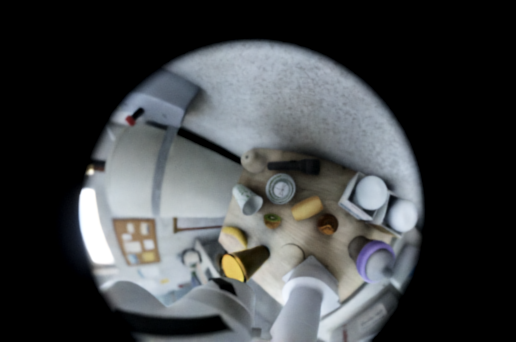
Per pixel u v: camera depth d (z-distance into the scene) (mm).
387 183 82
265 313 1190
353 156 118
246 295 84
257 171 321
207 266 863
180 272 1045
